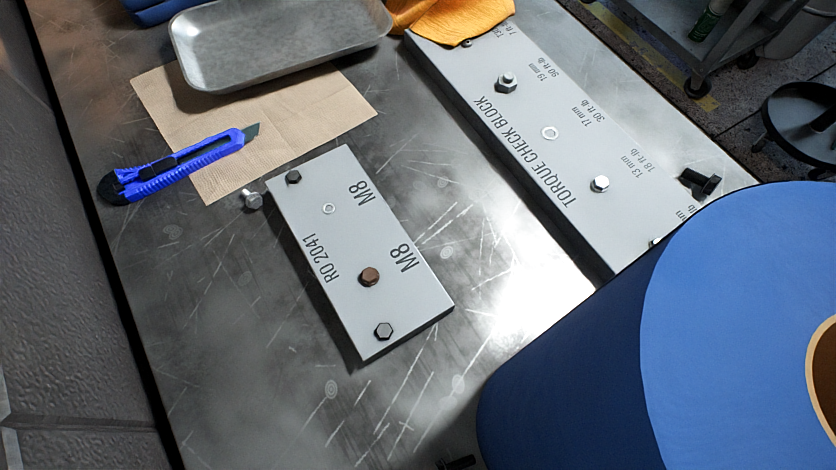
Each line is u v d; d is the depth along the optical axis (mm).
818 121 1484
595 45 528
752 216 115
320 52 496
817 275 108
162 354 358
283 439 332
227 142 447
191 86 441
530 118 443
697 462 89
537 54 484
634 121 477
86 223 433
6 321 262
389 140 459
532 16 549
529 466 196
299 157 447
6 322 262
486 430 291
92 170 436
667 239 118
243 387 348
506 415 232
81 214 433
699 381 96
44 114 475
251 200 406
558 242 410
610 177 413
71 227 399
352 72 501
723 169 451
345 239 383
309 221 390
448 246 406
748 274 108
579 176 413
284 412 340
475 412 343
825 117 1460
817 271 109
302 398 345
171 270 390
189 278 387
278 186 405
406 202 426
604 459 117
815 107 1555
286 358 358
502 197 431
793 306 104
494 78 467
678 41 1642
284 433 334
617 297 126
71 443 260
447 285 389
